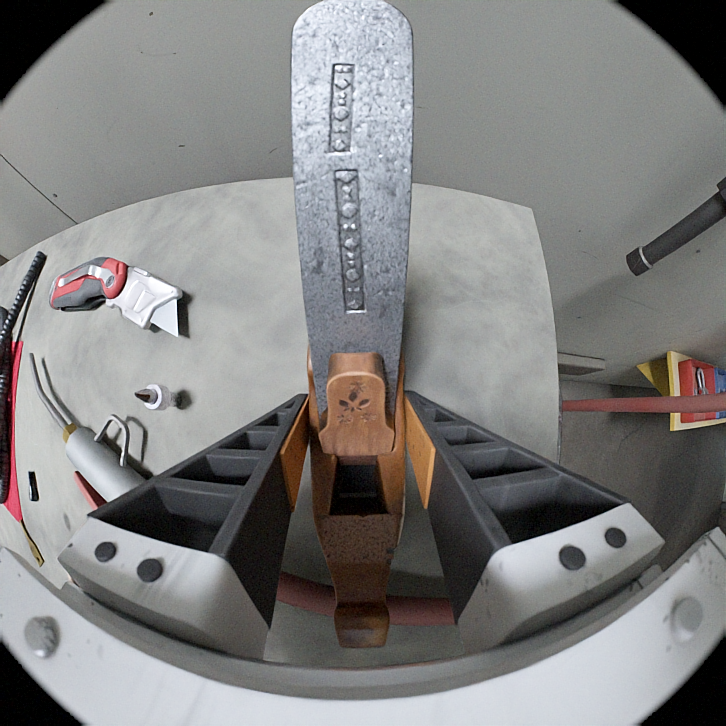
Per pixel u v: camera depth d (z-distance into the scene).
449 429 0.077
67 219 0.204
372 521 0.102
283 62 0.104
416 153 0.188
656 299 0.304
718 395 0.095
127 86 0.080
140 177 0.187
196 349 0.140
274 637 0.113
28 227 0.175
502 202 0.159
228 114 0.142
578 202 0.193
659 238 0.150
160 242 0.151
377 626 0.069
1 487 0.099
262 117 0.151
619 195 0.159
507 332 0.144
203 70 0.095
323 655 0.111
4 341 0.116
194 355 0.139
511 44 0.070
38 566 0.101
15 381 0.131
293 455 0.076
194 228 0.152
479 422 0.136
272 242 0.150
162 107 0.116
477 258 0.151
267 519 0.051
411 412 0.092
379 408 0.077
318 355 0.079
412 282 0.147
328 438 0.090
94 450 0.108
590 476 1.065
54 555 0.108
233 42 0.078
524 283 0.149
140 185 0.198
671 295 0.273
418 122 0.156
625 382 1.054
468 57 0.091
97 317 0.142
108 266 0.126
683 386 0.473
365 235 0.059
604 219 0.200
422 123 0.156
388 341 0.077
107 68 0.051
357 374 0.067
